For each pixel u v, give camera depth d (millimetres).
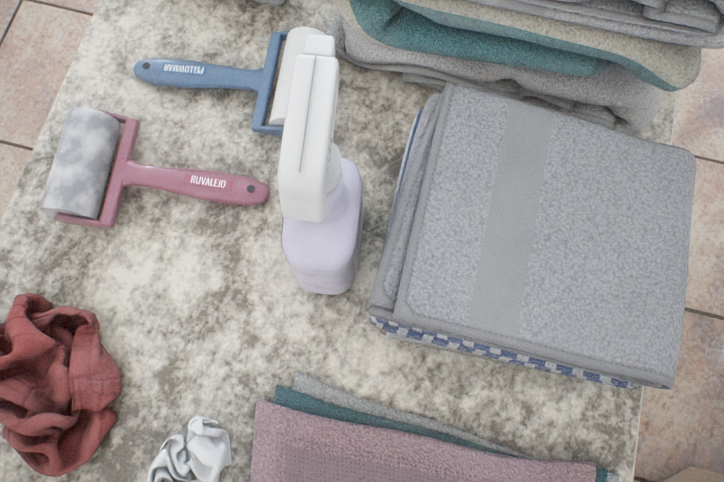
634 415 504
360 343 514
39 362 476
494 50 478
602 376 423
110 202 515
